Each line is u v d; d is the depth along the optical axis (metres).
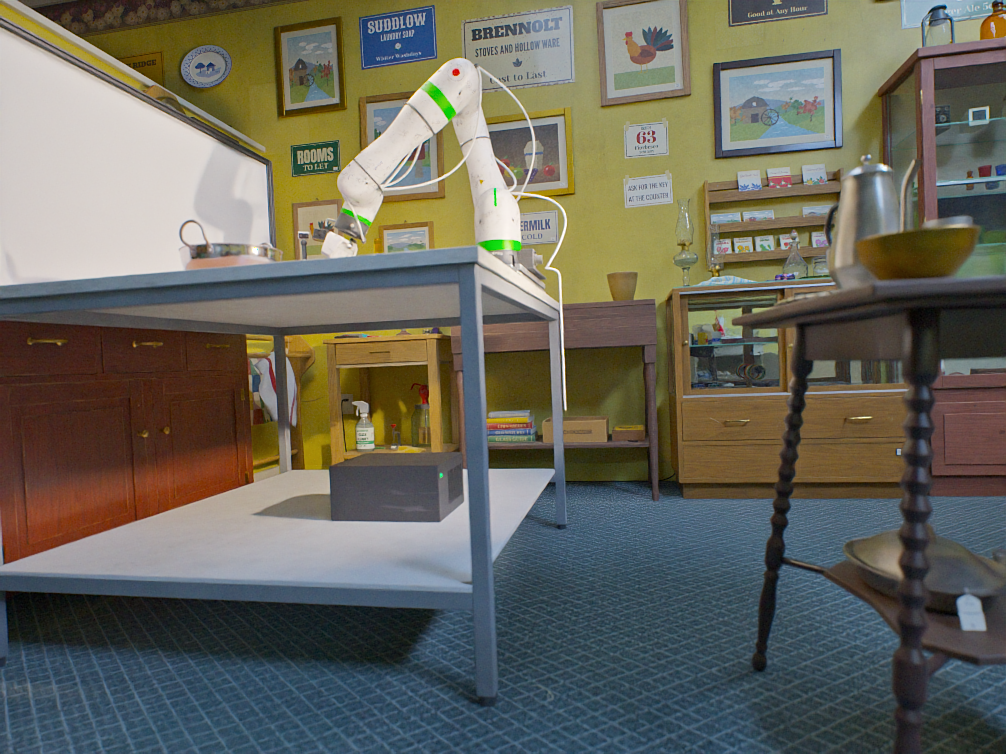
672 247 3.223
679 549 2.097
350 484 1.722
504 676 1.298
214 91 3.684
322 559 1.392
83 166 1.759
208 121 3.156
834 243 1.109
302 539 1.564
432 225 3.442
